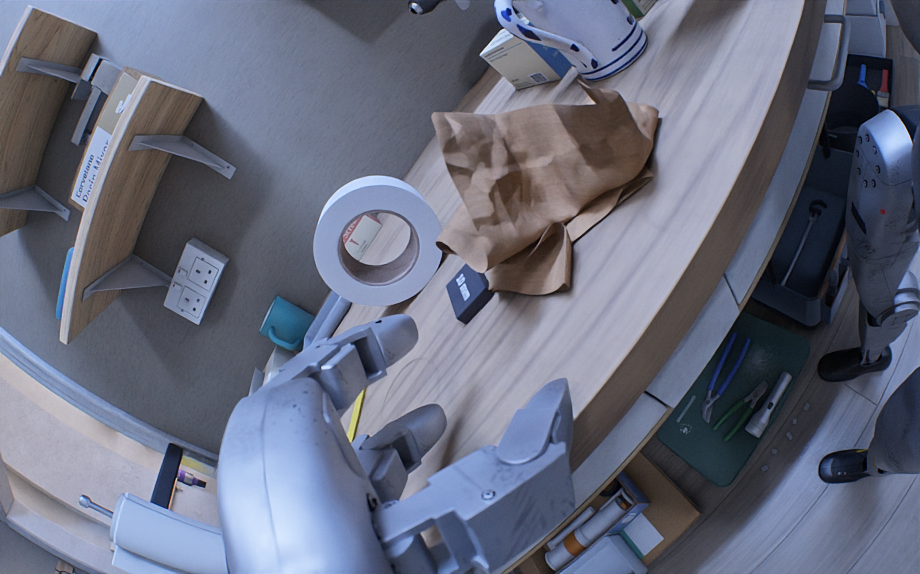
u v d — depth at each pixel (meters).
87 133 0.342
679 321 0.159
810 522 0.413
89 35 0.298
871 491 0.327
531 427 0.104
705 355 0.244
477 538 0.075
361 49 0.546
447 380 0.245
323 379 0.132
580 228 0.212
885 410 0.167
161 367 0.606
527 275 0.223
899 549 0.192
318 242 0.297
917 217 0.120
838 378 0.504
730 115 0.154
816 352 0.586
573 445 0.164
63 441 1.031
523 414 0.113
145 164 0.398
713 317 0.227
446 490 0.085
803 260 0.687
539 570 0.732
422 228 0.319
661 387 0.232
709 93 0.172
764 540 0.476
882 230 0.190
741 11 0.168
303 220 0.628
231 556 0.052
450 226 0.197
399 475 0.157
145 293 0.546
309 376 0.133
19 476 0.639
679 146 0.177
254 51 0.477
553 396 0.120
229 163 0.538
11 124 0.215
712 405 0.738
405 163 0.658
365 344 0.168
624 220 0.189
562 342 0.184
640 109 0.189
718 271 0.158
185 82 0.447
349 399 0.136
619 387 0.159
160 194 0.501
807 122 0.205
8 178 0.260
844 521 0.347
